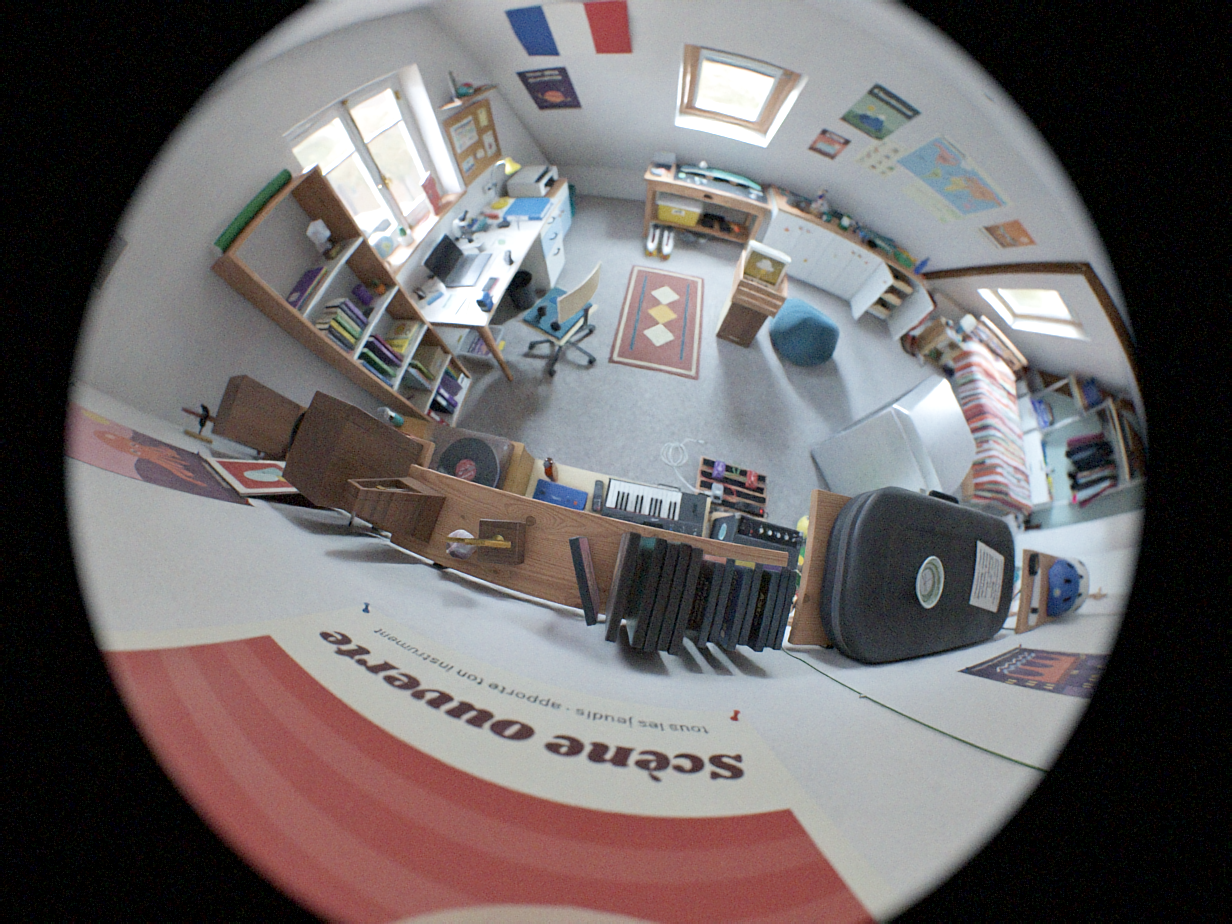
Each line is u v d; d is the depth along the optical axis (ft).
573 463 6.777
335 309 2.911
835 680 0.921
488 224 5.807
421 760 0.310
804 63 1.763
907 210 4.352
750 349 7.577
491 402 7.191
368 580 1.054
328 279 2.514
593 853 0.206
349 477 1.452
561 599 1.637
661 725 0.634
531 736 0.495
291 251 2.182
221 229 1.040
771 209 6.305
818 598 1.477
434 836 0.166
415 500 1.517
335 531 1.512
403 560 1.601
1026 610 0.868
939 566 1.083
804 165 5.065
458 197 5.060
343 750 0.238
